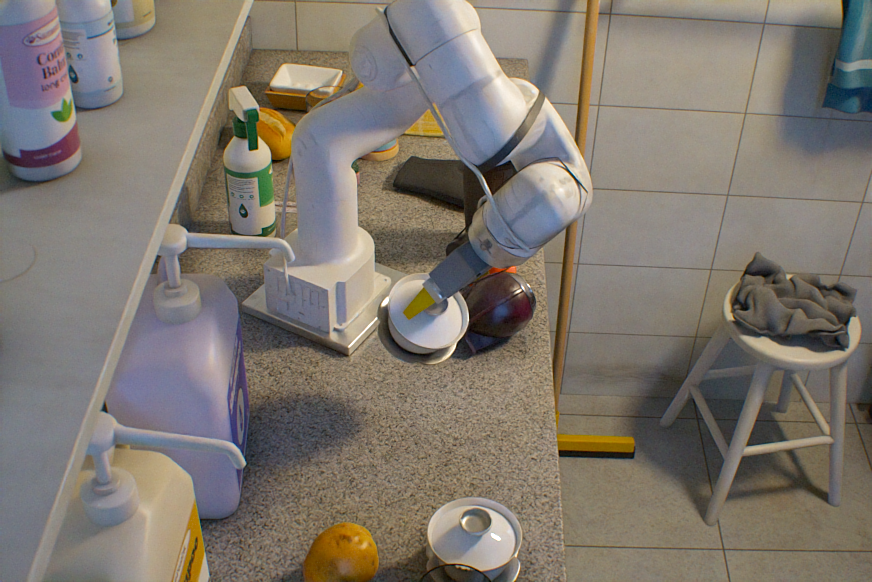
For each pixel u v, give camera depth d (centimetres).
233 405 122.3
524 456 136.0
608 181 235.7
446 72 115.1
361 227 171.6
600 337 263.0
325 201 142.8
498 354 150.2
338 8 212.1
